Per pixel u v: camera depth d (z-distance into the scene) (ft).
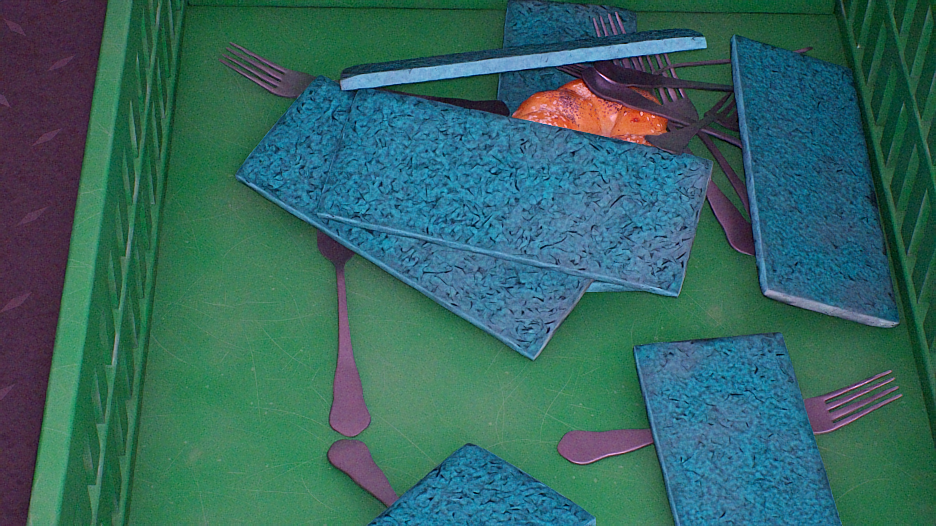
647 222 3.194
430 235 3.235
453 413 3.101
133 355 3.089
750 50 3.569
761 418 3.050
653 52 3.309
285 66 3.637
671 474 2.977
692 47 3.311
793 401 3.073
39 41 5.545
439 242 3.239
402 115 3.322
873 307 3.237
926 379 3.135
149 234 3.243
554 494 2.863
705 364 3.111
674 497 2.953
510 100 3.511
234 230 3.351
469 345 3.198
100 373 2.693
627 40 3.328
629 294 3.286
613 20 3.671
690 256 3.351
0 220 5.072
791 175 3.382
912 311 3.223
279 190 3.327
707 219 3.412
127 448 2.966
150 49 3.237
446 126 3.304
